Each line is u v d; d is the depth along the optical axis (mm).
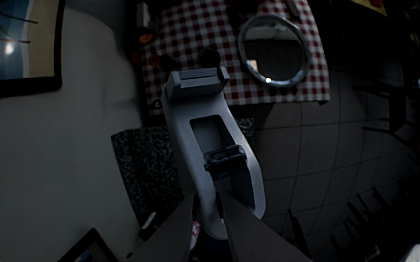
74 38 333
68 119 342
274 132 1180
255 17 408
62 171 308
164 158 540
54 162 289
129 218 540
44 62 240
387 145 595
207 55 525
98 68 450
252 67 481
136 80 685
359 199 884
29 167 219
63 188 301
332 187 1049
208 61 530
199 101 159
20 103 203
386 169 617
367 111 720
